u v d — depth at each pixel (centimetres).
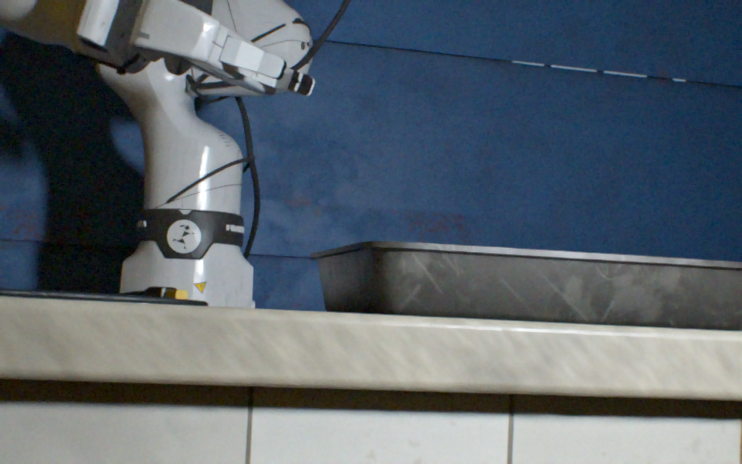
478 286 88.4
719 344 74.9
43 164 176.0
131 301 79.0
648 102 203.8
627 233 201.7
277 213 185.3
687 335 74.4
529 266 89.0
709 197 206.3
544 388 71.6
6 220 174.3
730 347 75.1
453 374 70.0
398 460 72.0
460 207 193.7
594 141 200.7
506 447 73.9
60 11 113.1
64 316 64.1
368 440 71.5
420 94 192.6
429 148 192.6
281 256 186.2
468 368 70.2
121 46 112.3
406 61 192.2
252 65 107.4
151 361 65.2
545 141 198.3
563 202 198.7
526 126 197.4
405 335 69.3
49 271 176.5
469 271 88.1
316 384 67.9
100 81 178.8
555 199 198.3
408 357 69.3
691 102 206.1
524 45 197.0
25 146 175.4
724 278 92.3
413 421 72.3
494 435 73.7
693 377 74.3
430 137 192.8
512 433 74.1
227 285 146.0
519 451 74.1
